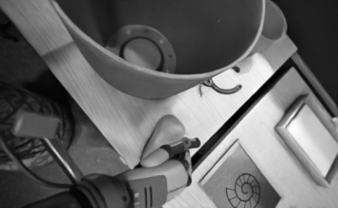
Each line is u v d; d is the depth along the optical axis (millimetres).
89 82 390
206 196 470
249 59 548
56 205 110
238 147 525
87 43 171
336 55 584
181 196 450
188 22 415
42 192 914
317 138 612
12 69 983
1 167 749
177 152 205
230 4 316
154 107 424
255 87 533
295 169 580
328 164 603
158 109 426
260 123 575
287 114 600
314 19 571
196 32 408
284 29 480
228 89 491
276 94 622
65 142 890
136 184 155
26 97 619
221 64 287
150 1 410
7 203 863
